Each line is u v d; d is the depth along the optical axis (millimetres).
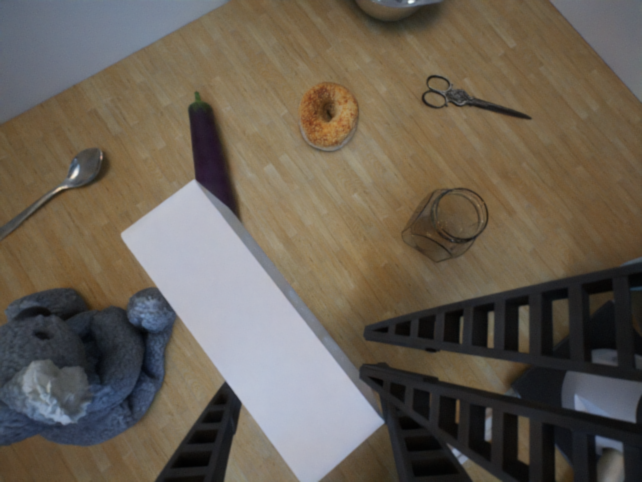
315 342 157
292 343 157
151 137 485
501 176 504
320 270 464
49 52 435
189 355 436
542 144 517
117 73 499
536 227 493
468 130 514
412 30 540
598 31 532
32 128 477
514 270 480
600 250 492
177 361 434
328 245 471
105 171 472
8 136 473
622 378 82
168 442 417
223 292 160
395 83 522
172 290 160
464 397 105
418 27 542
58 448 409
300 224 474
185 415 423
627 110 536
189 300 159
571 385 416
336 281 463
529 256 485
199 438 146
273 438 150
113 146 479
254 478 415
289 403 153
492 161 508
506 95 529
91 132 481
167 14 488
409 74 526
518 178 505
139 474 409
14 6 375
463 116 518
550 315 108
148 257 162
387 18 510
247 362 155
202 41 516
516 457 104
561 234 493
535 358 95
